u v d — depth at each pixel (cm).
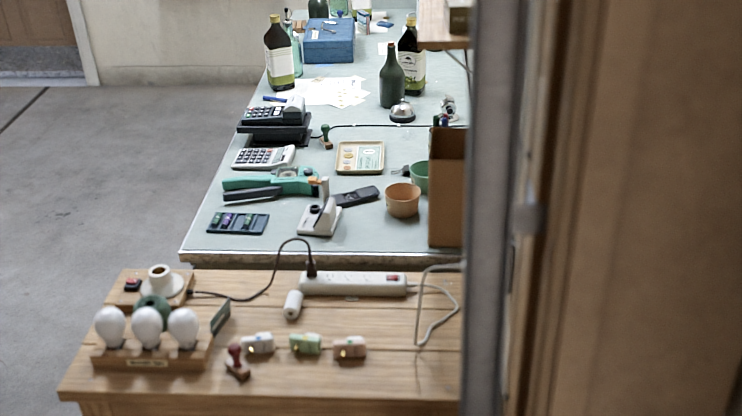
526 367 107.5
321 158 211.2
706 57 74.0
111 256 304.6
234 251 174.7
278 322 155.7
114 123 410.5
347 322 155.1
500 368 104.1
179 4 426.7
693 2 71.2
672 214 83.8
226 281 167.9
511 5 79.3
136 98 438.3
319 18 296.4
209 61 444.1
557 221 87.7
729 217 83.6
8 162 375.7
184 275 166.6
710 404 98.9
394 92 233.6
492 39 81.4
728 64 74.2
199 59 443.8
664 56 74.2
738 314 90.7
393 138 220.3
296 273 169.7
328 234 177.5
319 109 238.8
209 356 146.7
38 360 254.5
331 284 161.1
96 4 429.5
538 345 99.5
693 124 77.9
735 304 90.0
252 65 443.8
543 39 87.8
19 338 264.1
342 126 227.5
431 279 166.4
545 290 94.2
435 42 146.3
